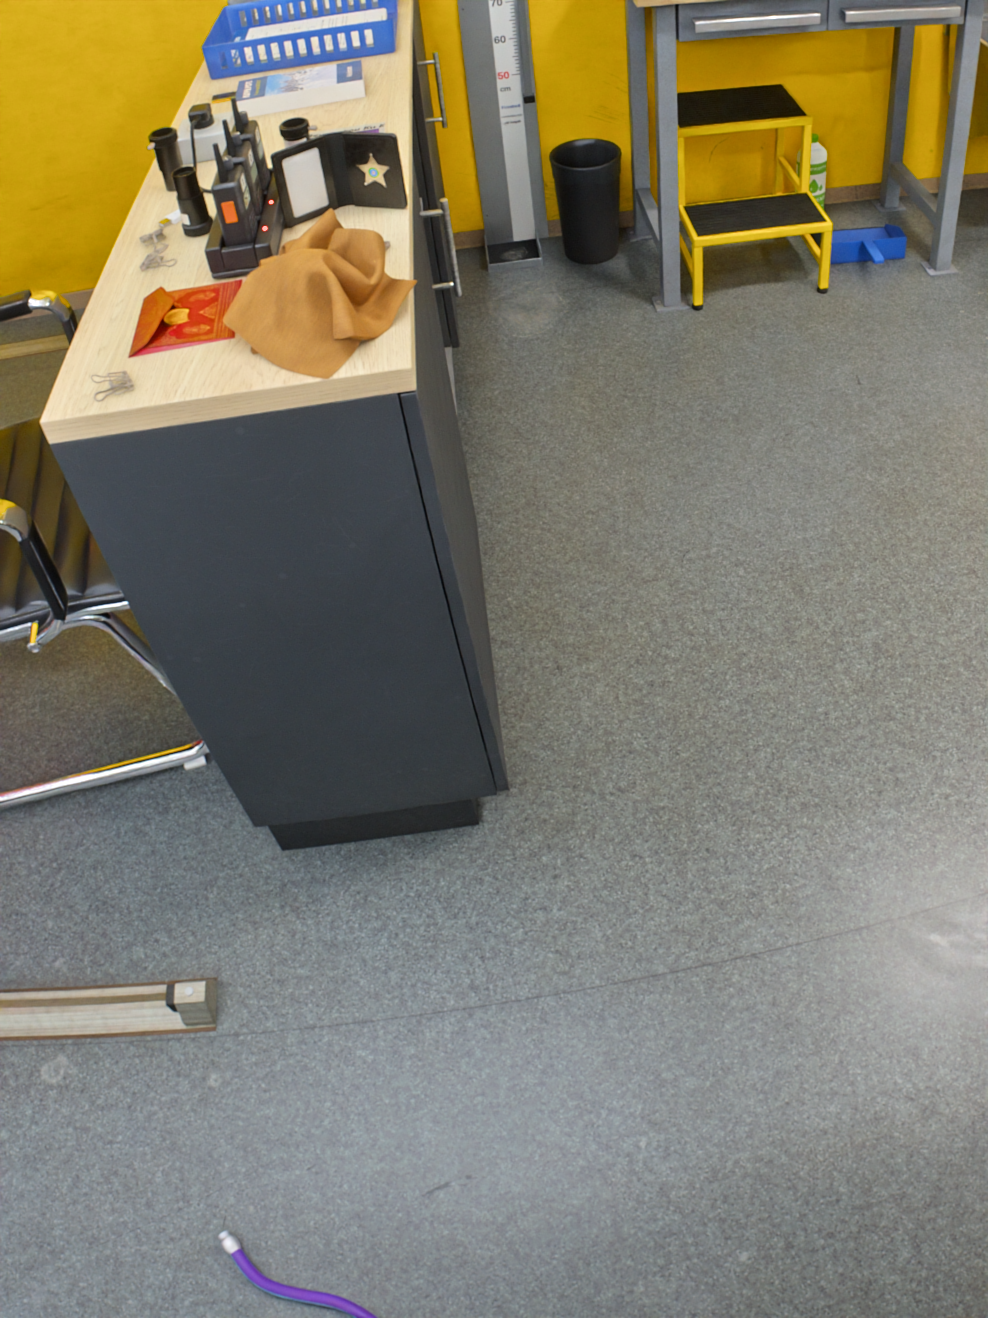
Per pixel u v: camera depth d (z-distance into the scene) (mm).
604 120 2847
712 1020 1309
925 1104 1197
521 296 2774
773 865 1503
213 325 1106
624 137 2890
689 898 1462
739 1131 1181
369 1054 1259
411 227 1313
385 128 1523
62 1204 1037
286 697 1297
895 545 2035
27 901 1400
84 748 1644
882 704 1736
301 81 1622
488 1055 1266
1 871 1437
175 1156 1115
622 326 2653
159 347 1072
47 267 2704
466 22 2592
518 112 2770
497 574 1993
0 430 1669
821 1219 1082
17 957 1322
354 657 1276
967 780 1607
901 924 1415
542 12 2629
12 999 1265
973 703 1729
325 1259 1028
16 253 2654
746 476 2204
